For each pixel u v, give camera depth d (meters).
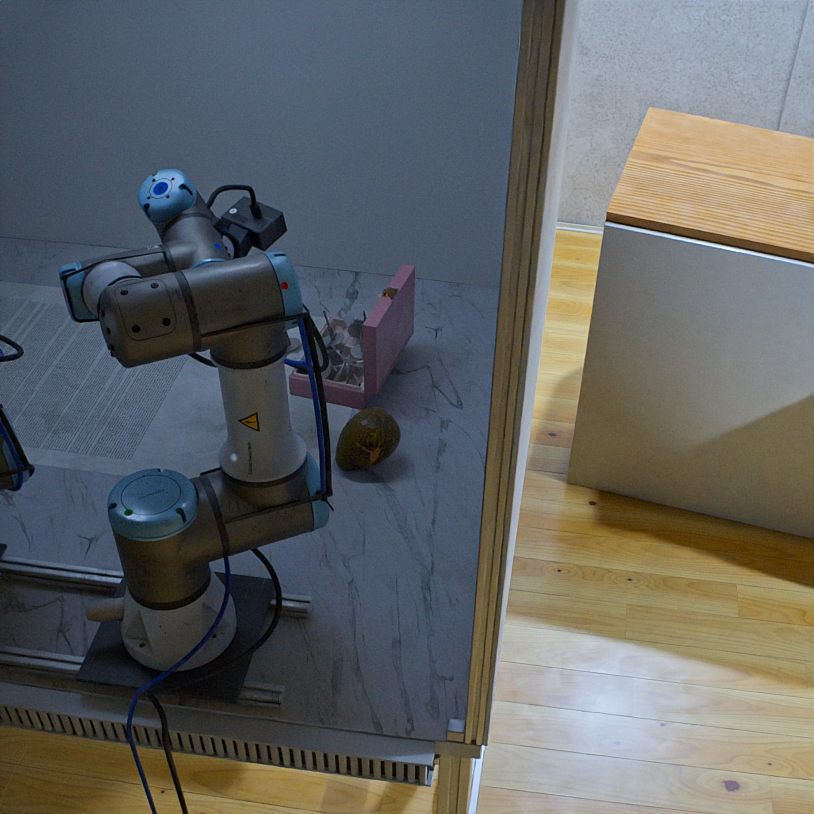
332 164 1.683
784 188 2.455
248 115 1.637
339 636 1.250
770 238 2.276
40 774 2.096
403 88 1.585
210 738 1.153
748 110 3.476
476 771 1.933
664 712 2.327
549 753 2.230
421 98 1.594
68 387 1.541
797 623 2.540
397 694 1.197
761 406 2.518
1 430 1.085
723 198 2.392
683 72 3.412
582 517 2.748
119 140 1.684
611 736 2.272
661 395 2.570
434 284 1.806
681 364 2.496
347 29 1.530
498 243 1.754
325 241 1.782
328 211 1.742
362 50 1.550
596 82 3.467
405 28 1.521
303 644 1.237
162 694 1.172
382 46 1.543
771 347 2.404
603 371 2.566
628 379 2.563
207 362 1.094
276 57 1.568
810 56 3.296
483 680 1.076
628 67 3.421
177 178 1.159
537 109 0.666
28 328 1.639
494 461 0.874
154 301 0.923
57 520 1.349
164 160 1.703
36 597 1.255
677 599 2.568
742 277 2.305
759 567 2.665
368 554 1.348
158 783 2.106
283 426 1.067
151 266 1.116
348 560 1.338
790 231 2.306
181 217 1.159
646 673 2.400
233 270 0.957
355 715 1.172
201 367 1.596
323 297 1.754
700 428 2.606
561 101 0.857
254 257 0.975
